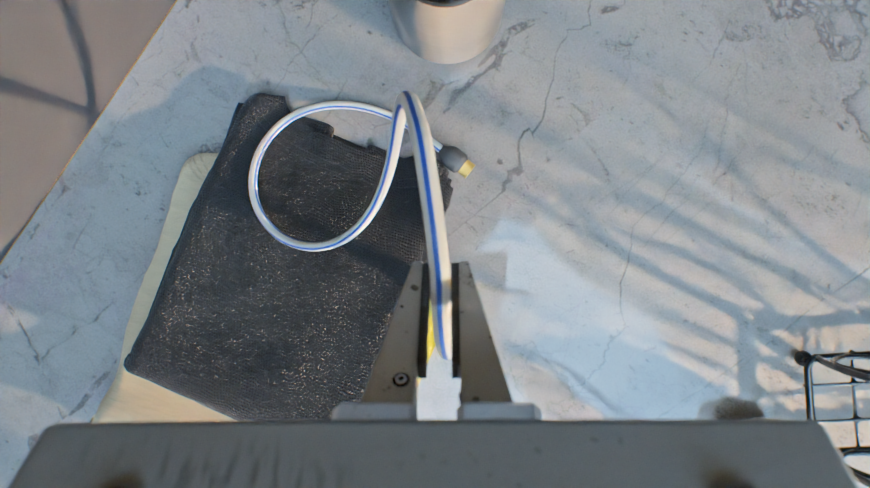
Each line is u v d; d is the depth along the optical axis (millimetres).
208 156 356
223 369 332
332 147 351
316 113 361
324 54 360
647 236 358
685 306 359
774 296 357
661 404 361
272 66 361
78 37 311
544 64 357
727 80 355
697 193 357
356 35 359
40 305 368
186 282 338
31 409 370
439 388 363
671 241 358
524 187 359
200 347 334
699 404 360
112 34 331
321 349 334
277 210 341
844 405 358
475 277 361
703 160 356
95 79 341
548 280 360
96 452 75
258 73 361
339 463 73
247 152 349
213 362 332
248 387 329
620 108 357
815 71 354
